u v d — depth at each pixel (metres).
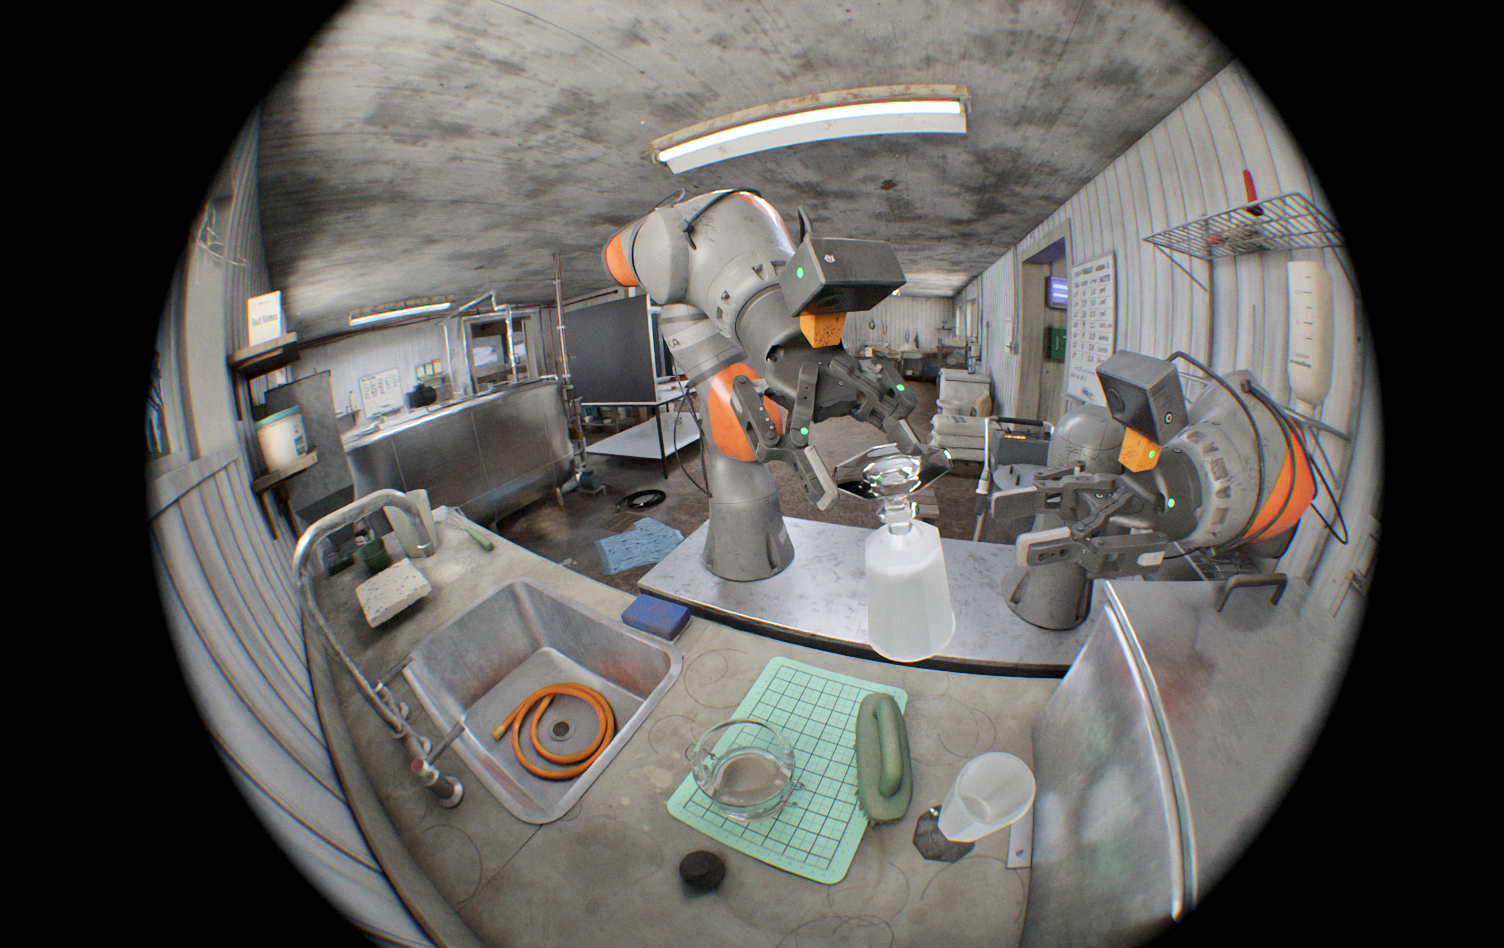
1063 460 0.527
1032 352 2.651
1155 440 0.151
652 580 0.866
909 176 1.529
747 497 0.837
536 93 0.610
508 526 2.785
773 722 0.427
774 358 0.274
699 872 0.210
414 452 1.645
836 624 0.704
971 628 0.636
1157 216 0.614
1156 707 0.132
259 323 0.237
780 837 0.268
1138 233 0.769
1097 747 0.181
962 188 1.569
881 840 0.252
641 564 2.300
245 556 0.162
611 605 0.669
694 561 0.943
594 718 0.599
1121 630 0.223
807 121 0.938
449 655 0.535
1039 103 0.620
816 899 0.193
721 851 0.254
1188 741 0.087
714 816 0.295
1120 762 0.139
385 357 2.825
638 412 5.362
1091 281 1.257
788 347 0.272
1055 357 2.664
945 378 3.990
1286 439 0.083
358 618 0.486
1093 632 0.271
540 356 5.165
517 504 2.496
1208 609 0.177
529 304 4.702
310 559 0.674
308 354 1.818
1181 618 0.188
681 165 1.251
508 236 1.808
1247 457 0.113
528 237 1.952
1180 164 0.378
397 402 3.072
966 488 3.096
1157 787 0.083
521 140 0.839
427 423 1.710
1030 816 0.221
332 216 0.581
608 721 0.584
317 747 0.126
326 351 2.043
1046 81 0.494
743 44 0.589
